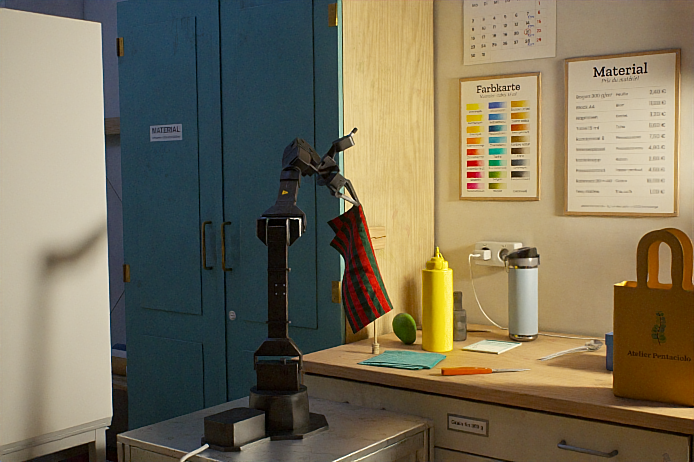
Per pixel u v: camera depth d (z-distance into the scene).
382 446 1.808
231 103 2.662
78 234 2.072
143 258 2.942
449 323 2.328
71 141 2.049
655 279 1.859
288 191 2.054
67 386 2.061
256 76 2.589
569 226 2.560
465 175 2.747
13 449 1.963
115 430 3.888
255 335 2.659
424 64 2.743
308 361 2.231
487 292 2.734
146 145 2.900
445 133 2.791
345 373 2.161
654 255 1.853
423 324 2.342
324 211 2.470
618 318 1.820
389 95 2.601
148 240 2.922
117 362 3.308
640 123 2.410
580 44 2.508
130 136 2.951
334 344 2.477
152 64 2.858
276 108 2.549
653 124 2.389
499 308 2.713
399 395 2.083
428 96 2.767
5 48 1.911
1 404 1.930
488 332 2.599
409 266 2.713
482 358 2.233
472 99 2.716
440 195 2.815
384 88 2.580
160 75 2.839
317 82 2.458
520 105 2.621
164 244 2.875
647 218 2.423
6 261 1.929
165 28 2.811
